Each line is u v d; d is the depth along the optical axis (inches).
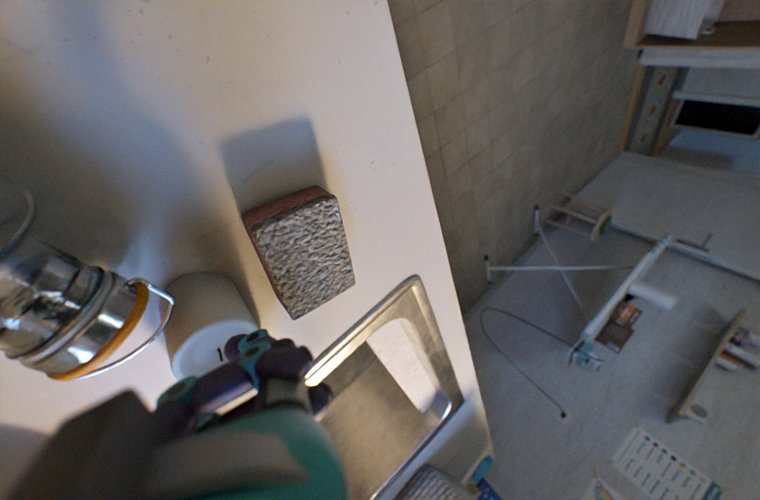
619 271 102.73
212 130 7.28
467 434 36.50
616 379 82.95
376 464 26.98
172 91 6.52
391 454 27.18
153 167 6.89
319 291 10.05
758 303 85.36
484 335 101.18
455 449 36.10
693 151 168.65
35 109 5.46
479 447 44.54
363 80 9.07
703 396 75.58
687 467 68.27
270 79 7.56
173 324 7.14
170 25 6.06
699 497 64.85
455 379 24.98
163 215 7.43
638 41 91.52
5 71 5.08
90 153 6.16
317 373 13.67
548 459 75.92
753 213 97.52
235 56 6.93
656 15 84.88
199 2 6.17
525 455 77.69
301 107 8.32
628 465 71.15
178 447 2.53
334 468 3.04
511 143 79.36
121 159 6.49
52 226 6.28
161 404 4.24
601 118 106.84
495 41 60.29
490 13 56.46
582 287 102.66
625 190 117.64
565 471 73.58
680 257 100.09
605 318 78.01
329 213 8.95
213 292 7.83
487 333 101.34
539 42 68.58
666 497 66.18
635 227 105.14
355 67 8.75
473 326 104.31
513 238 105.49
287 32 7.35
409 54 49.92
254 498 2.38
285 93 7.92
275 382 4.40
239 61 7.02
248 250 9.19
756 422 69.96
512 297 107.35
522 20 62.31
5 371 6.83
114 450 2.09
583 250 111.77
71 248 6.62
